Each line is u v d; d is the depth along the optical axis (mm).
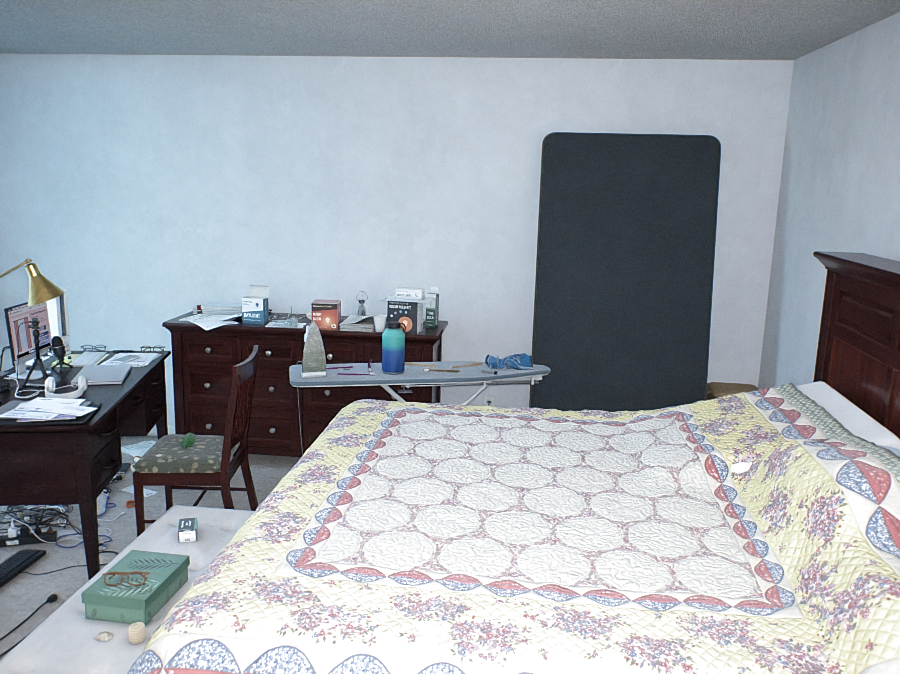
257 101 4777
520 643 1652
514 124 4620
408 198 4781
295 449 4697
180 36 4103
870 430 2546
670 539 2151
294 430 4671
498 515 2274
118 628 2277
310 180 4832
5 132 5010
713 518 2296
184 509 3082
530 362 4204
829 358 3211
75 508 4140
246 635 1676
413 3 3164
